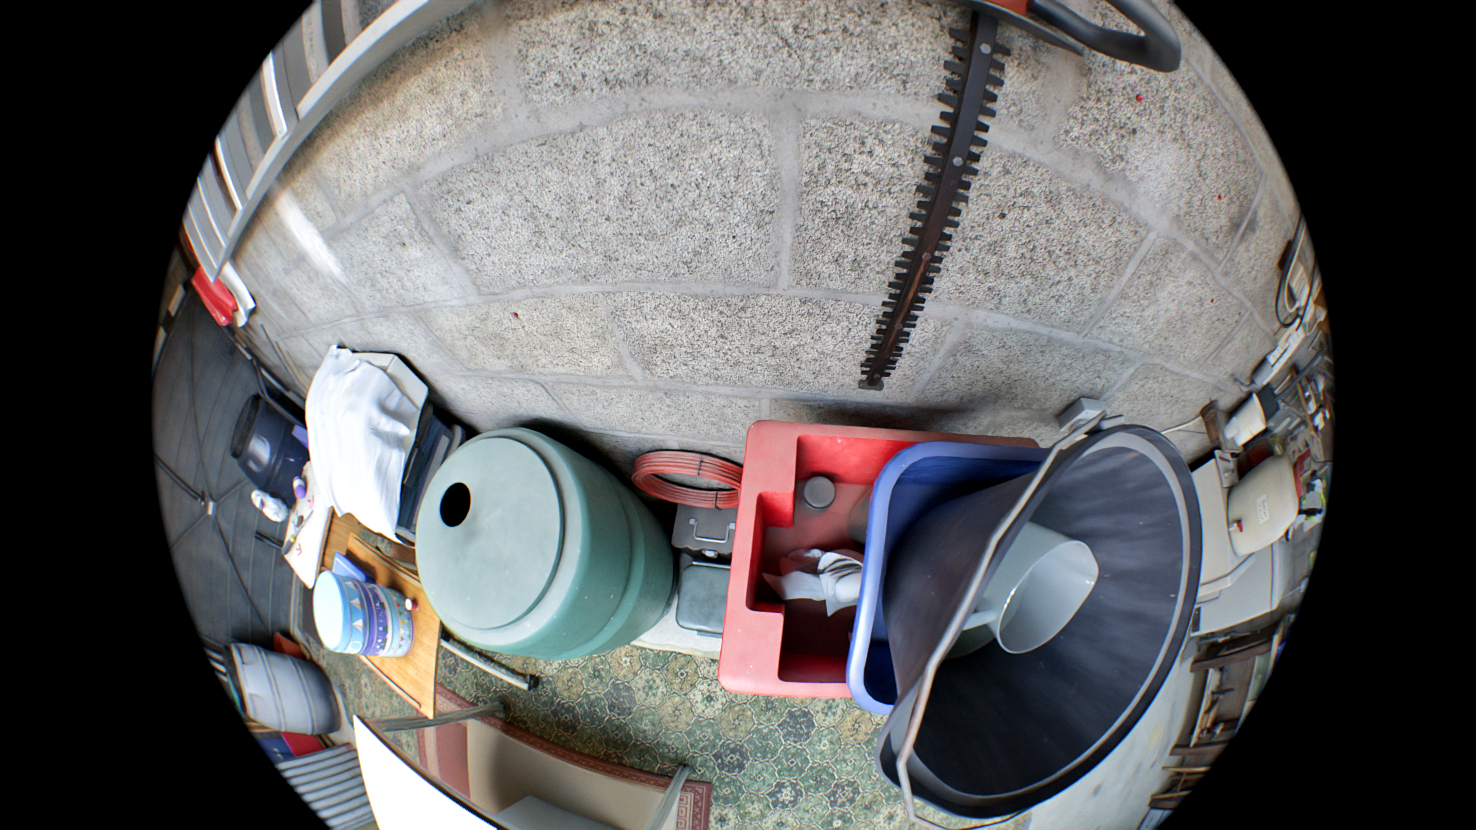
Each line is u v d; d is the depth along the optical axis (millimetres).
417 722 489
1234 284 148
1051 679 213
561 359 591
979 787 123
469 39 138
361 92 125
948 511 303
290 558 482
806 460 562
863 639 294
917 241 318
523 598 514
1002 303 368
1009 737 175
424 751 693
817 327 462
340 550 686
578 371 620
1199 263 179
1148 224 193
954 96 183
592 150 272
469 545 558
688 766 873
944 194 260
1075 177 202
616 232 361
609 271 412
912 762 132
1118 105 113
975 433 654
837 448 520
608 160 283
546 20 146
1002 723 198
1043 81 140
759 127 250
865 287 393
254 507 748
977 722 211
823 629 499
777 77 207
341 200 248
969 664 313
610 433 847
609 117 242
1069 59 107
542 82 201
